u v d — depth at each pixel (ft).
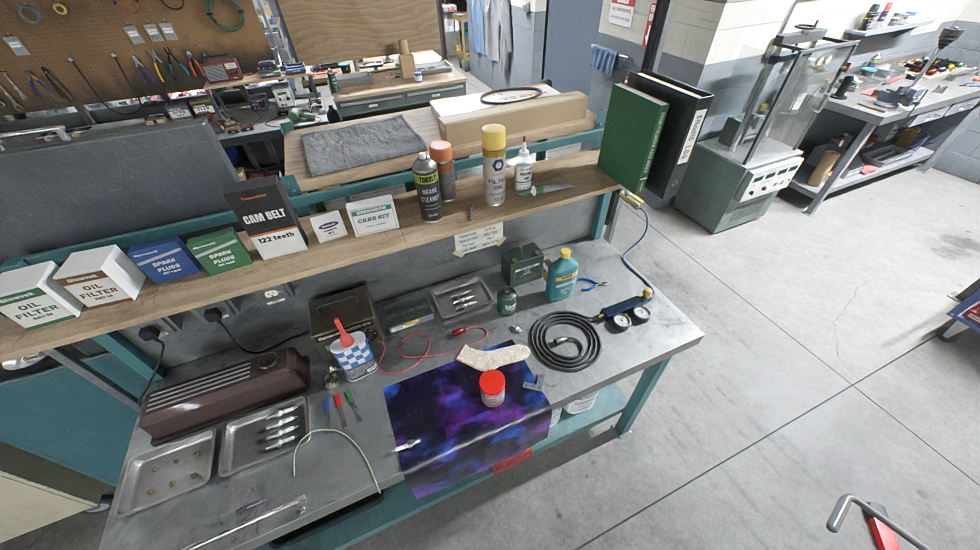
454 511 5.454
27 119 9.176
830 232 10.048
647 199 11.170
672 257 9.448
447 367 3.919
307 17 10.636
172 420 3.329
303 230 3.161
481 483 5.719
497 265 5.083
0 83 8.486
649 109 3.172
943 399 6.538
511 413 3.511
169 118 9.440
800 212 10.757
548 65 15.410
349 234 3.290
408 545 5.166
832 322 7.828
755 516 5.324
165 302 2.731
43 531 5.386
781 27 8.486
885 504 5.396
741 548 5.058
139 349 3.686
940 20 10.787
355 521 4.786
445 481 3.587
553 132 4.178
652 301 4.539
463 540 5.194
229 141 8.533
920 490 5.517
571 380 3.780
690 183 10.172
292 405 3.618
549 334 4.210
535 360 3.963
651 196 10.979
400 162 3.662
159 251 2.733
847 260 9.220
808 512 5.345
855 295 8.368
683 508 5.416
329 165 3.519
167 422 3.320
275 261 3.043
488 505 5.500
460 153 3.869
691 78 8.663
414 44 12.180
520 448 3.831
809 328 7.727
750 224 10.390
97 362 3.796
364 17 11.177
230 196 2.634
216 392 3.396
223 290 2.809
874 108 8.780
